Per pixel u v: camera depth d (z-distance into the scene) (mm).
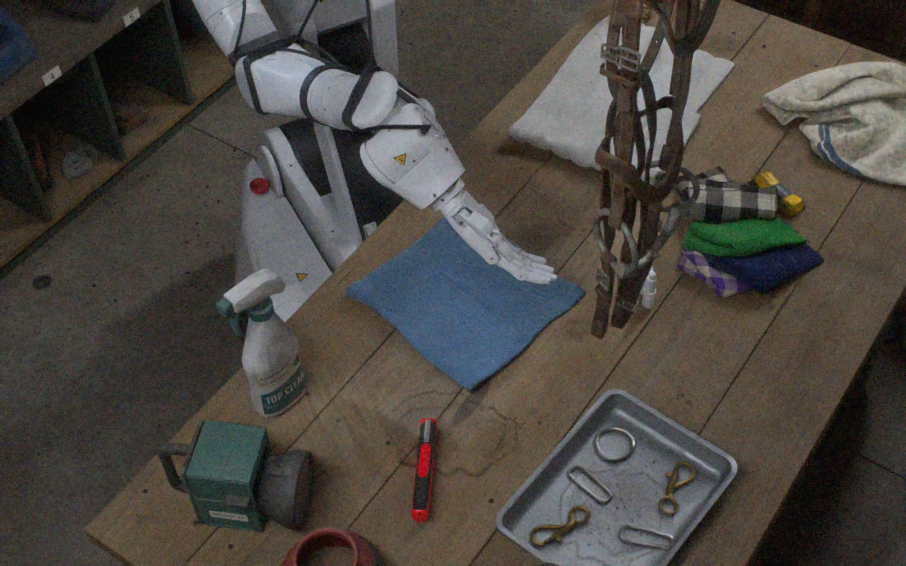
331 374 1757
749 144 2053
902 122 2028
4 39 2682
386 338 1800
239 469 1506
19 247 2923
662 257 1891
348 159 2274
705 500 1601
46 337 2836
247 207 2569
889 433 2614
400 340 1795
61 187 3049
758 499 1608
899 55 2314
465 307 1817
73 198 3023
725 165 2021
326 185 2684
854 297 1830
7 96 2681
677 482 1623
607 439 1670
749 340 1781
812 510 2496
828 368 1745
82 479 2582
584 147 2011
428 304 1827
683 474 1631
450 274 1870
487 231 1524
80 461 2611
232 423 1552
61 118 3142
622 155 1118
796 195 1972
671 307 1825
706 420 1692
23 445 2641
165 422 2672
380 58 2201
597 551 1559
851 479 2542
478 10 3613
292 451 1567
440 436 1684
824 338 1781
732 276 1835
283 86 1754
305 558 1566
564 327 1805
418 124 1535
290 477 1527
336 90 1664
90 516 2523
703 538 1573
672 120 1205
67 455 2622
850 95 2029
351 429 1694
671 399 1716
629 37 1013
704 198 1903
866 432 2617
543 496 1613
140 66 3255
